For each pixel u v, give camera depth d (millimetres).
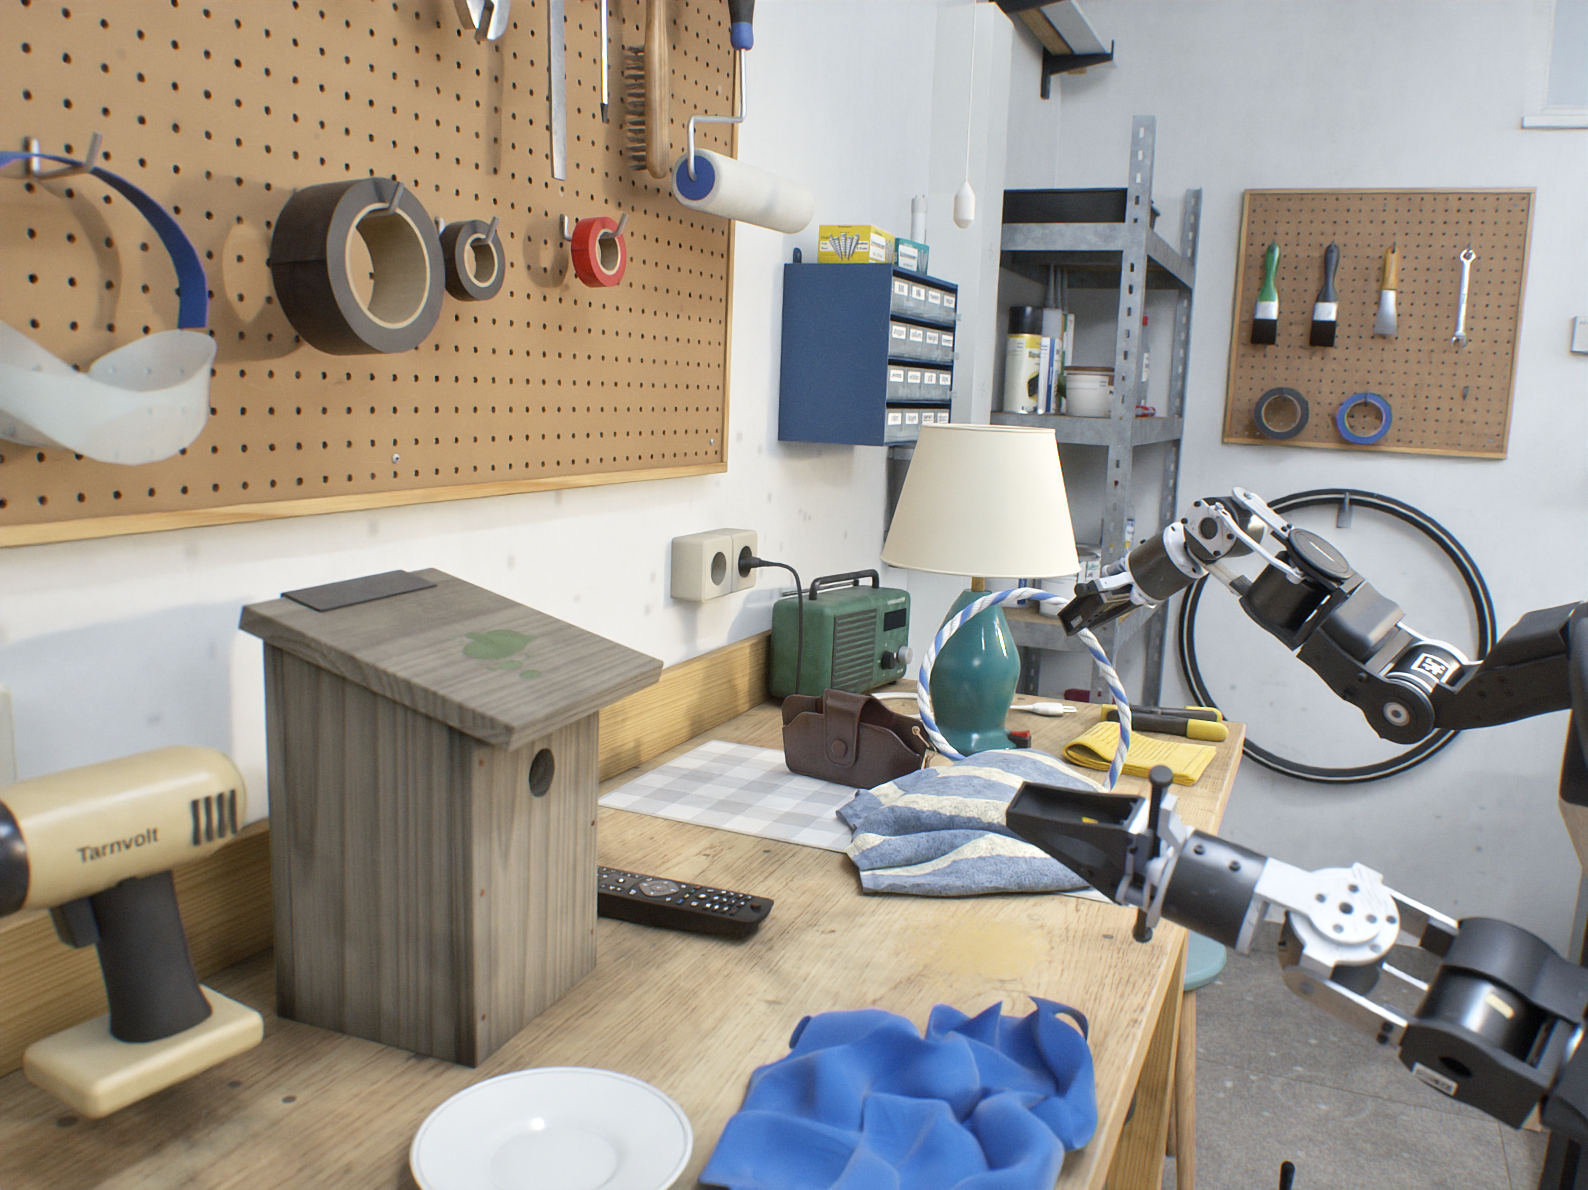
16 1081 709
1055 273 3008
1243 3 2794
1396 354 2747
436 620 810
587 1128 685
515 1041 787
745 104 1303
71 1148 650
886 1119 680
